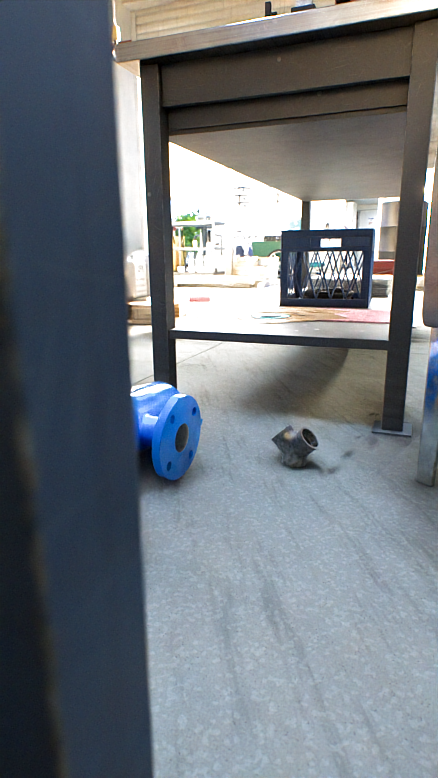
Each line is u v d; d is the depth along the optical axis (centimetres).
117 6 508.1
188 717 47.2
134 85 505.4
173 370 141.3
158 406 103.1
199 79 118.3
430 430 90.8
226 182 664.7
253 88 114.5
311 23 102.9
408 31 101.5
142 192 530.2
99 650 15.0
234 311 176.9
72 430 12.9
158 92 121.1
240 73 114.7
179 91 120.6
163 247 130.3
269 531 78.4
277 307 184.7
